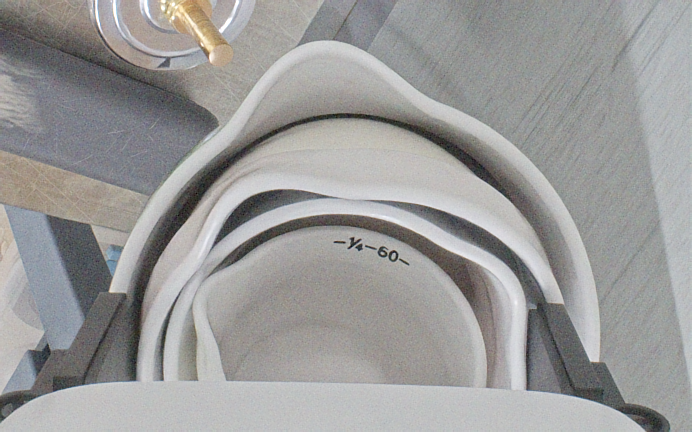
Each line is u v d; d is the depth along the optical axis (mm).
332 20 1724
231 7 546
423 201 225
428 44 1568
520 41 1434
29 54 490
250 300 249
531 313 235
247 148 281
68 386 199
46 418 163
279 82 252
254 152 252
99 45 536
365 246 255
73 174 561
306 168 225
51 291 865
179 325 239
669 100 1233
